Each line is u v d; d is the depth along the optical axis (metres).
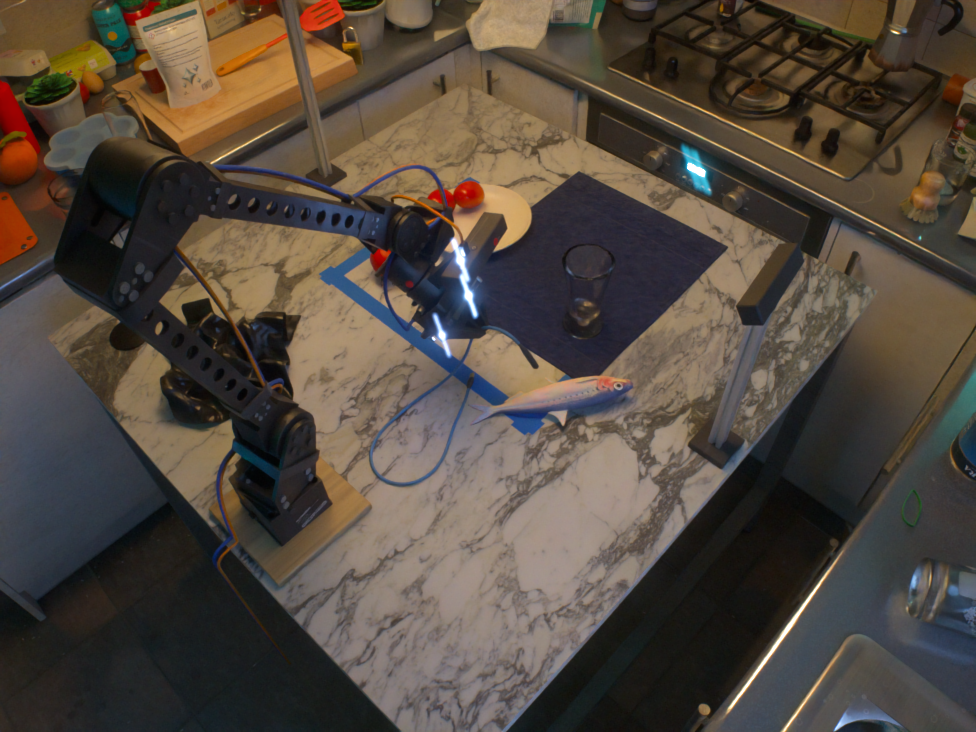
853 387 1.617
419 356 1.235
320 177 1.521
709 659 1.751
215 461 1.120
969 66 1.604
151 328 0.687
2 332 1.373
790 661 0.858
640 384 1.186
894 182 1.400
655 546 1.015
